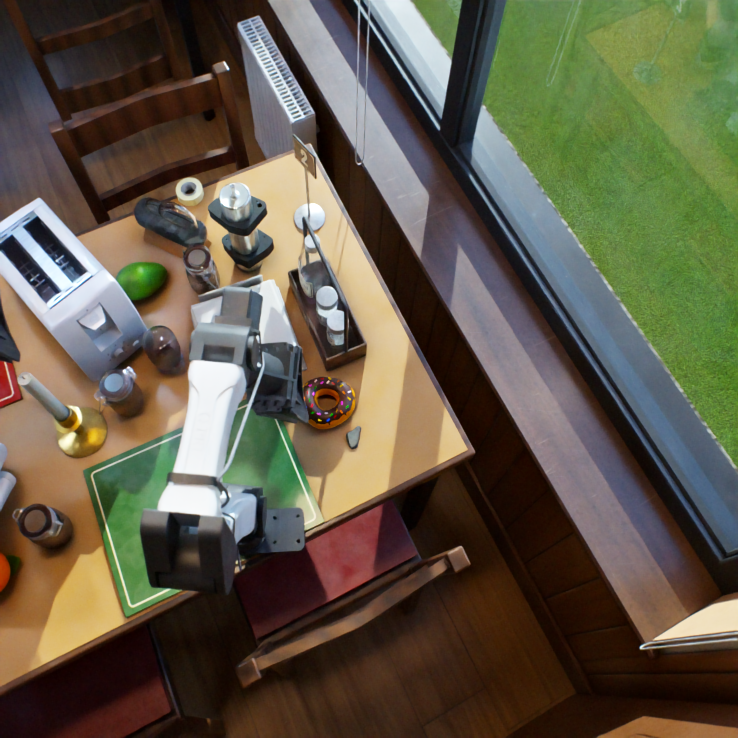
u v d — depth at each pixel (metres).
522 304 1.507
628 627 1.334
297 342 1.297
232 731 1.707
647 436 1.334
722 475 1.359
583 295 1.500
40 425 1.228
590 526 1.323
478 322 1.487
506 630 1.815
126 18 1.848
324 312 1.278
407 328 1.322
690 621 1.217
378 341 1.308
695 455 1.368
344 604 1.413
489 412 1.573
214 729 1.587
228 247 1.308
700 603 1.273
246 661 0.976
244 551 1.129
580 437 1.392
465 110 1.495
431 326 1.718
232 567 0.807
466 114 1.509
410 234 1.569
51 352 1.283
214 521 0.728
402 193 1.613
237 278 1.353
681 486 1.296
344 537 1.440
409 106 1.711
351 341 1.300
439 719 1.729
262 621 1.373
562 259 1.536
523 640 1.806
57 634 1.095
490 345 1.467
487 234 1.575
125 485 1.185
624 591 1.278
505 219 1.519
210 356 0.831
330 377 1.242
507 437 1.530
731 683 1.059
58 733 1.287
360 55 1.776
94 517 1.167
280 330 1.255
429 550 1.889
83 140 1.384
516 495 1.627
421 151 1.661
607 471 1.366
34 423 1.229
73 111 1.991
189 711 1.722
